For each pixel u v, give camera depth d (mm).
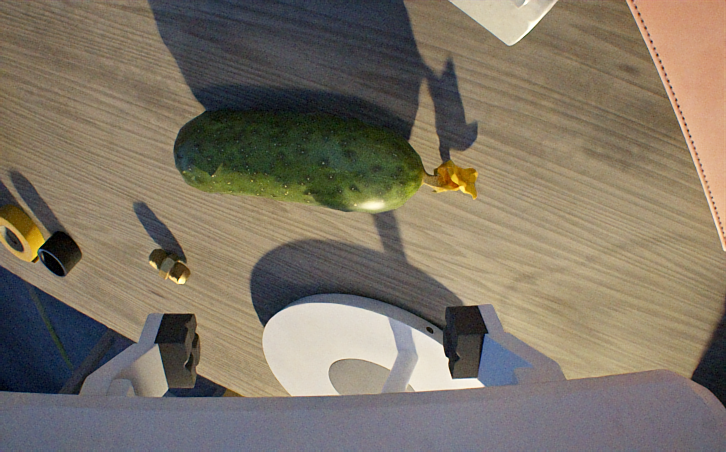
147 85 348
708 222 256
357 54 277
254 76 311
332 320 404
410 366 385
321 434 126
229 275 450
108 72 354
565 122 257
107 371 153
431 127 289
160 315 178
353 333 405
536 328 353
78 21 334
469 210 314
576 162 268
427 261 353
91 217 482
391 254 361
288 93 310
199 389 1918
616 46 223
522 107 261
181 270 454
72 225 507
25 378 4355
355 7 261
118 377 153
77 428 124
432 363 392
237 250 424
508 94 259
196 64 321
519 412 132
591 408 132
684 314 298
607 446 121
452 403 135
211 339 536
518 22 158
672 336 312
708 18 191
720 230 248
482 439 125
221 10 290
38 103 407
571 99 248
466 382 392
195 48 314
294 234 386
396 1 251
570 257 306
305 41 284
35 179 483
